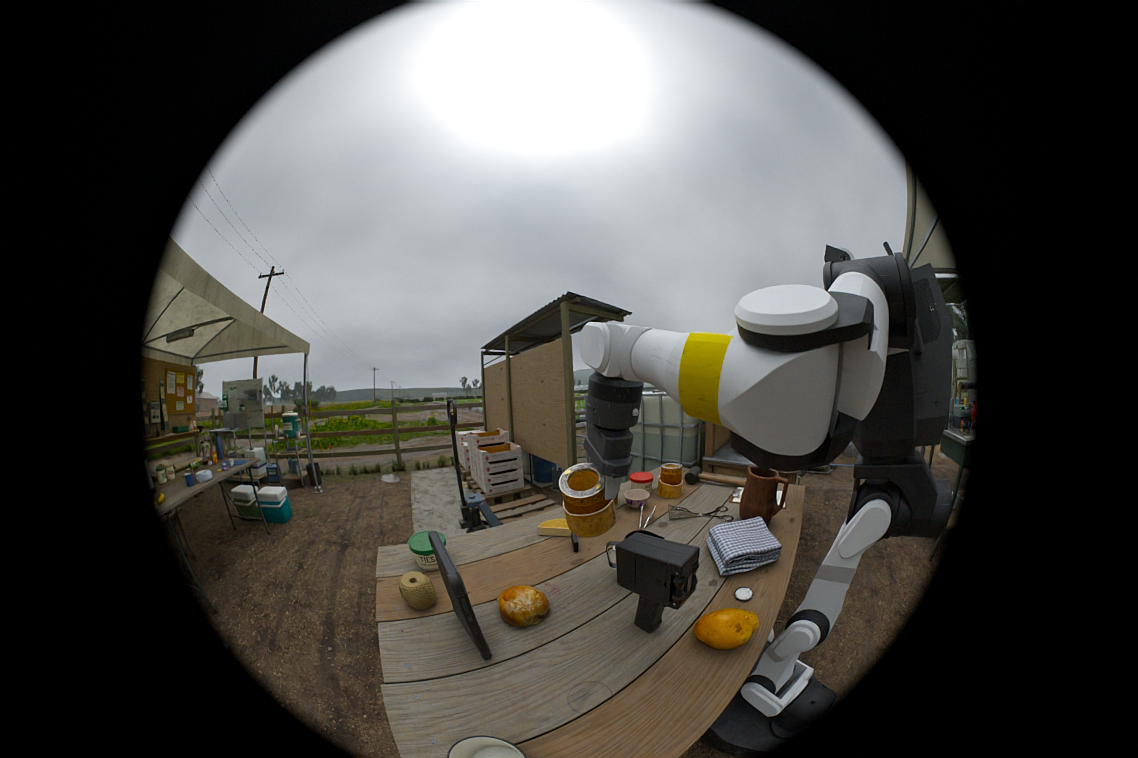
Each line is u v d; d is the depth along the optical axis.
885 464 0.125
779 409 0.108
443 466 3.880
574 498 0.389
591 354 0.323
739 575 0.340
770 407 0.111
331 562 0.966
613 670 0.196
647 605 0.278
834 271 0.143
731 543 0.395
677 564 0.240
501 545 0.605
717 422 0.162
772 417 0.113
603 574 0.466
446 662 0.193
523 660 0.226
